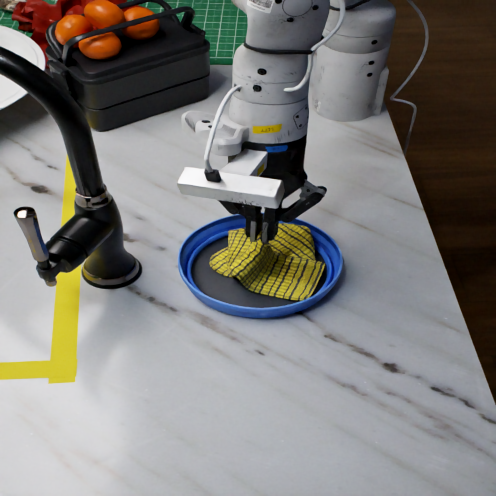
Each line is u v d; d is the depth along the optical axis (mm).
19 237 1001
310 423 812
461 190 2314
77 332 894
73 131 738
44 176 1086
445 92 2670
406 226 1020
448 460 783
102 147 1132
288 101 759
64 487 760
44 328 898
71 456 784
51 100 712
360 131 1163
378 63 1096
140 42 1116
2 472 771
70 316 910
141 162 1109
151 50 1102
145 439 798
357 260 976
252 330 897
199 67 1152
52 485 761
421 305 925
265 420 814
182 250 954
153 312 915
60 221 1023
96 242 839
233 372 856
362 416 818
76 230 828
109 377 851
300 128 788
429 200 2283
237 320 908
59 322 904
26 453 786
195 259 971
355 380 850
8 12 1399
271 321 907
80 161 773
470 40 2908
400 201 1054
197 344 883
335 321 908
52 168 1098
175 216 1031
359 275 959
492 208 2260
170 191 1066
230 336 891
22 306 921
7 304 923
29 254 980
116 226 865
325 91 1144
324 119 1183
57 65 1089
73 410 821
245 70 742
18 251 984
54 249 810
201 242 984
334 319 910
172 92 1165
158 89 1143
